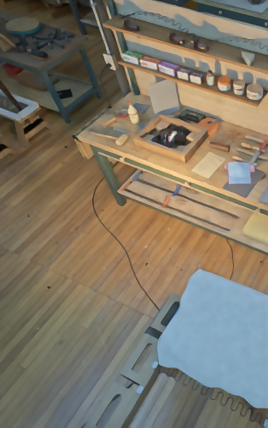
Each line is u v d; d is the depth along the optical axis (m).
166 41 2.287
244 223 2.963
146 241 3.069
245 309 1.966
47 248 2.991
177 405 2.315
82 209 3.255
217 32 2.272
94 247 3.013
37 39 3.693
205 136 2.650
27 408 2.282
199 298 1.995
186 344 1.838
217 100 2.690
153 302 2.724
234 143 2.659
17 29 3.679
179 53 2.518
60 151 3.704
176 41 2.260
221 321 1.922
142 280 2.843
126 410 1.769
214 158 2.550
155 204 3.050
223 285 2.054
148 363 1.903
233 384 1.738
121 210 3.265
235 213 3.025
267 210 2.328
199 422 2.262
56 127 3.931
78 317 2.643
